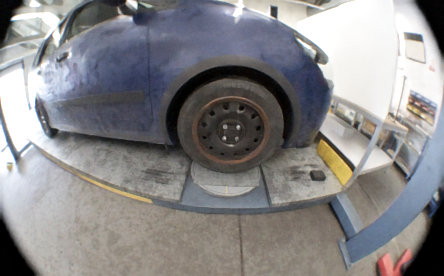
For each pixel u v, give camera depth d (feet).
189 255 1.579
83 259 0.713
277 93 2.831
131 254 1.318
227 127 2.346
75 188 2.050
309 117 2.148
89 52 1.472
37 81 1.473
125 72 1.739
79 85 1.753
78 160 2.389
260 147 2.423
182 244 1.755
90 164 2.411
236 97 2.001
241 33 1.539
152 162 2.925
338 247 1.279
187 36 1.541
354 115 6.773
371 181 2.635
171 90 1.855
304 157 3.399
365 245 0.734
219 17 1.440
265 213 2.428
